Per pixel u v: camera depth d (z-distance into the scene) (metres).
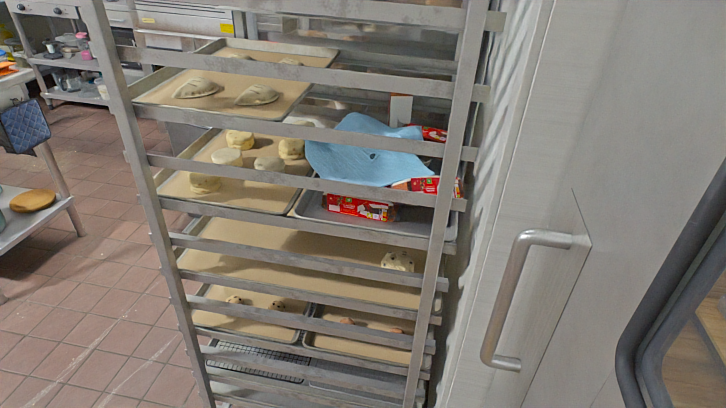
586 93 0.519
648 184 0.346
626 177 0.386
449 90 0.654
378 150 0.948
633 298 0.343
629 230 0.366
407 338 1.032
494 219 0.648
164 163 0.837
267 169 0.979
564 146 0.561
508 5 0.887
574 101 0.527
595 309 0.410
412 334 1.162
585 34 0.485
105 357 1.767
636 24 0.414
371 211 0.886
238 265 1.056
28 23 3.935
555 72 0.513
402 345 1.006
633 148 0.381
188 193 0.942
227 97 0.869
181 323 1.078
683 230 0.281
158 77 0.909
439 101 1.148
